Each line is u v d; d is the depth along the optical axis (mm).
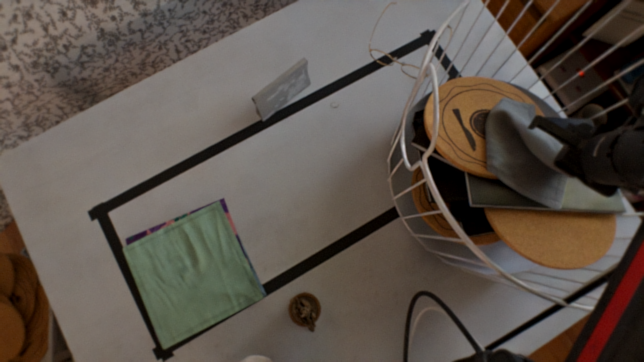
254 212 717
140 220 712
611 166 368
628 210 723
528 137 564
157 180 727
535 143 555
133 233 707
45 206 716
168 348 668
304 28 793
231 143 743
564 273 699
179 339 669
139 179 728
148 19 864
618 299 273
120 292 686
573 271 700
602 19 1117
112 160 734
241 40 787
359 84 769
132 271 691
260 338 673
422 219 713
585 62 1419
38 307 1183
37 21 778
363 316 682
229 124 751
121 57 916
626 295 268
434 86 342
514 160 579
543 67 1414
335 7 803
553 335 677
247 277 690
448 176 636
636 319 251
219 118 753
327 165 736
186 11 910
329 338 674
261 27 793
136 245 700
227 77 770
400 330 678
